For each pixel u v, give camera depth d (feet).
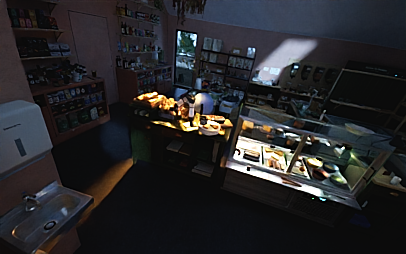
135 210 6.990
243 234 6.796
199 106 10.680
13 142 2.921
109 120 12.880
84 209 3.991
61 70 9.035
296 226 7.491
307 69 18.281
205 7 18.171
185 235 6.425
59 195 4.094
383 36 15.935
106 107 12.370
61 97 9.474
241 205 7.939
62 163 8.627
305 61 18.877
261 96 20.662
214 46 19.328
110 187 7.775
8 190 3.389
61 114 9.592
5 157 2.864
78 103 10.430
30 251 3.064
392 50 16.794
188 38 47.180
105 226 6.329
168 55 22.642
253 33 19.099
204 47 19.810
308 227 7.549
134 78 14.686
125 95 15.679
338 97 12.283
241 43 19.794
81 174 8.195
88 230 6.144
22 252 3.088
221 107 13.712
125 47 14.869
